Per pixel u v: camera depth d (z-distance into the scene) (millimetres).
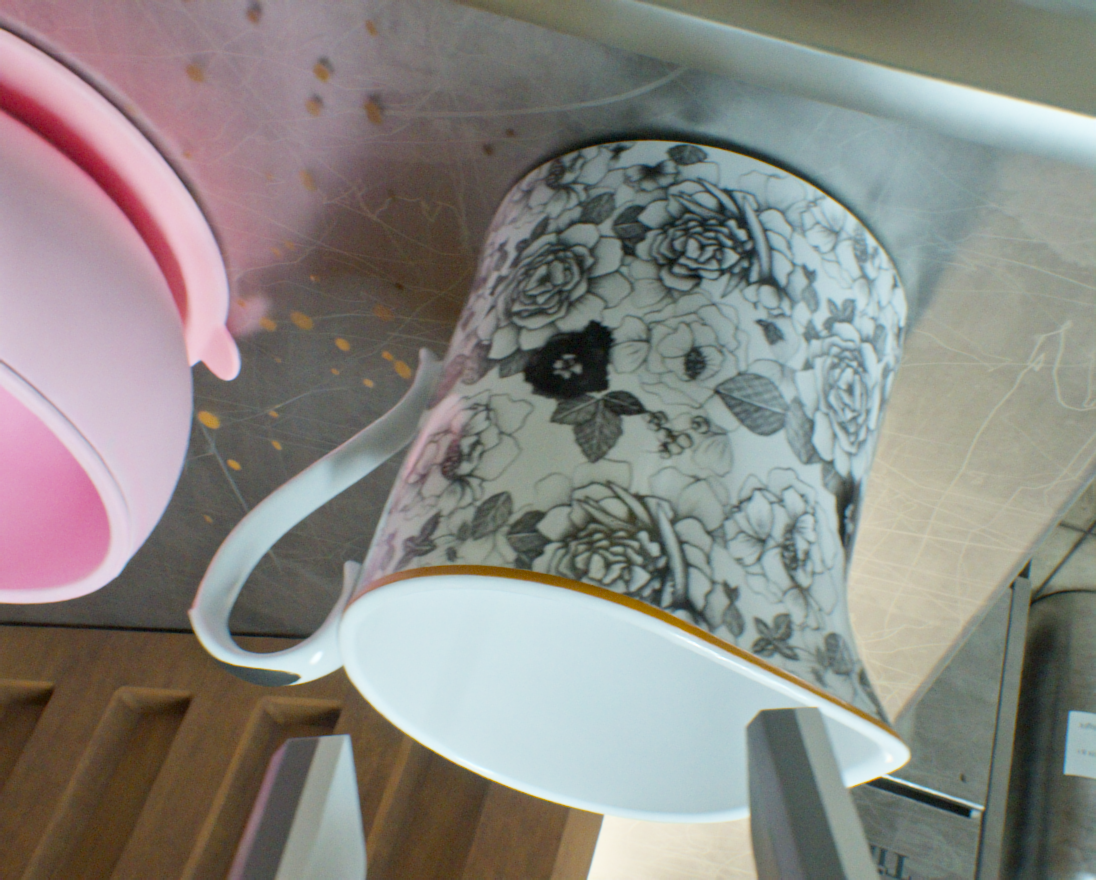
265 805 179
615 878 564
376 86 275
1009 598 1790
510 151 278
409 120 279
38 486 365
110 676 491
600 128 268
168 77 289
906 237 269
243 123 293
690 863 532
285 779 184
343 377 352
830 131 254
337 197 302
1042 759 1773
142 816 452
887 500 332
